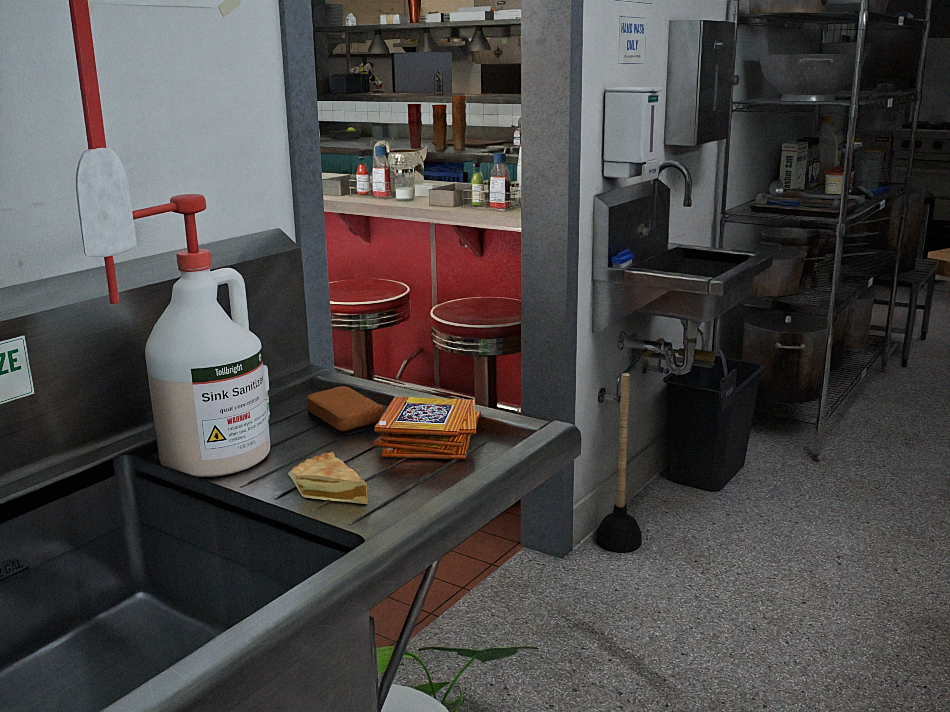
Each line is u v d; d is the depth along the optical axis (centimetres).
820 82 312.4
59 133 123.5
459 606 252.8
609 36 248.6
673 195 303.6
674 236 310.2
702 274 285.6
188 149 141.5
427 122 615.3
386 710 156.1
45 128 121.8
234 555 120.7
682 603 252.4
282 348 158.3
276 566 116.2
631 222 268.1
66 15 121.5
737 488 318.6
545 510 274.3
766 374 347.1
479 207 329.6
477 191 328.2
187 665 82.8
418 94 628.5
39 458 123.4
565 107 235.2
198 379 120.1
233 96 147.0
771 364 344.9
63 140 124.2
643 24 264.0
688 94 281.2
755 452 347.0
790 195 363.5
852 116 299.2
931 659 226.5
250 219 154.3
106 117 129.0
